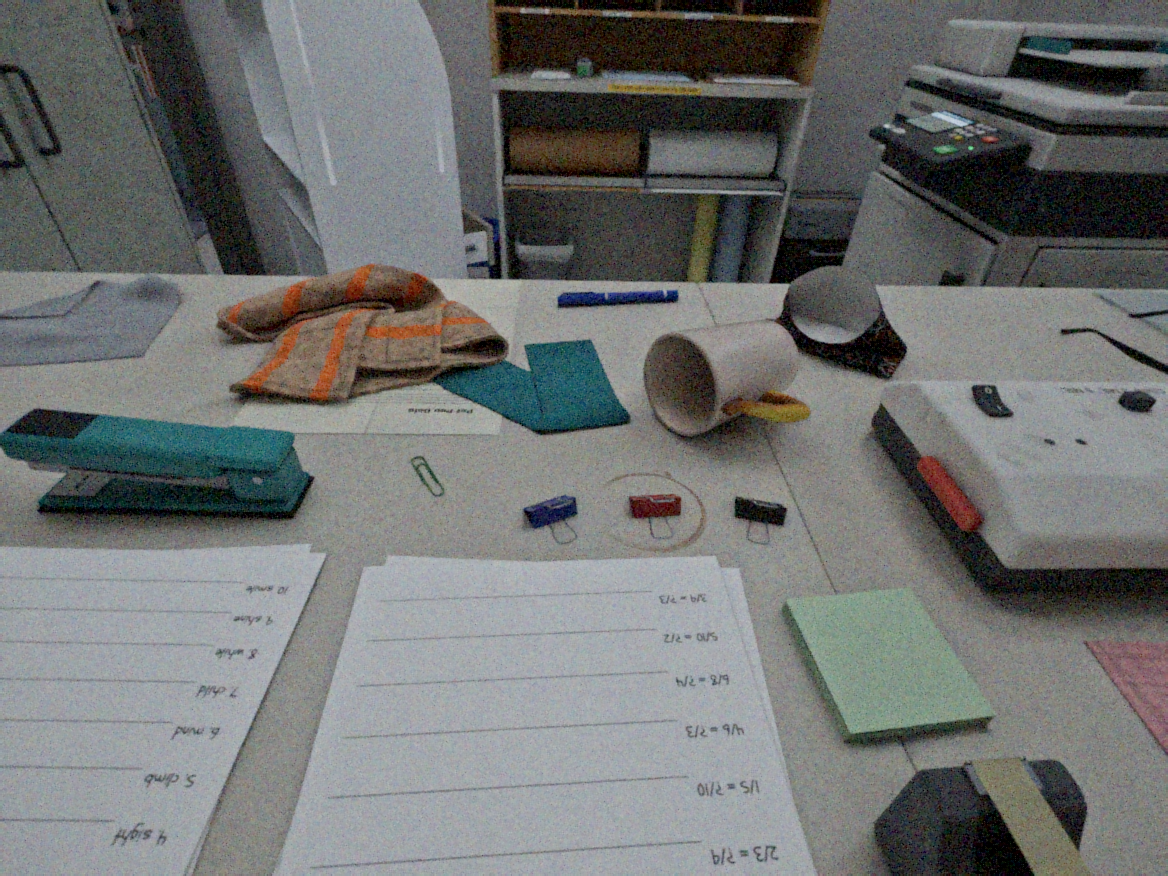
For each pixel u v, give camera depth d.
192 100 2.131
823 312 0.621
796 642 0.327
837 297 0.606
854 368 0.562
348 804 0.255
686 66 2.154
